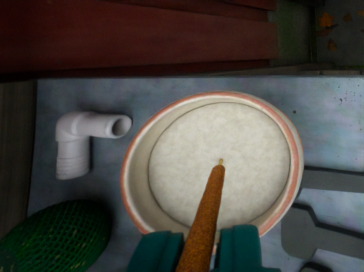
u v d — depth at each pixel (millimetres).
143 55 618
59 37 506
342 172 271
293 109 299
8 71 455
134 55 603
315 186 279
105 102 402
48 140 440
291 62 1100
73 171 385
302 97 295
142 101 378
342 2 1172
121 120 382
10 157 430
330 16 1189
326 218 282
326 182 275
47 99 446
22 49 469
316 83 290
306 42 1206
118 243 380
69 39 516
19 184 438
